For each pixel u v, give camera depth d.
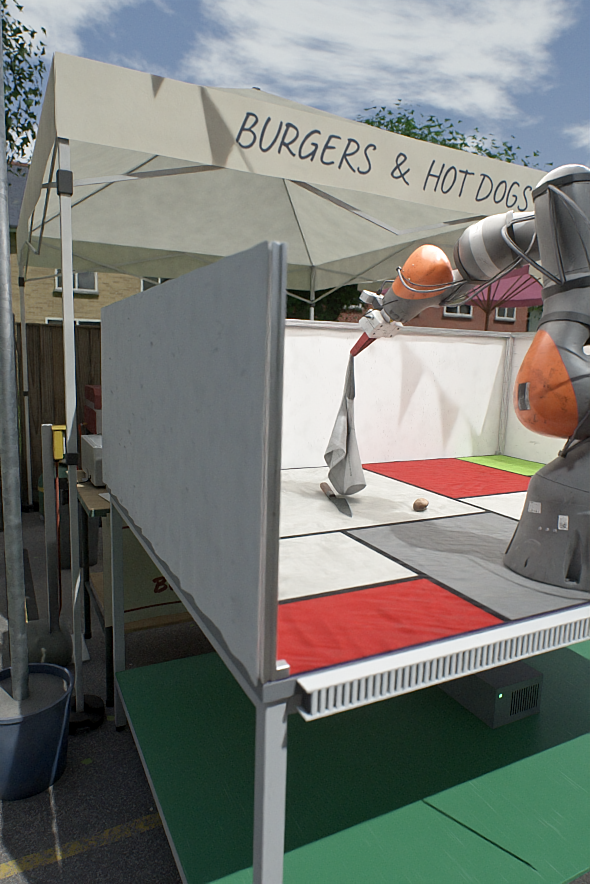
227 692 1.869
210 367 0.878
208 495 0.913
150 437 1.257
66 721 1.765
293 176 2.094
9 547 1.664
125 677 1.938
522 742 1.661
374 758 1.578
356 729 1.701
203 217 4.511
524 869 1.241
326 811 1.388
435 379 2.455
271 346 0.688
